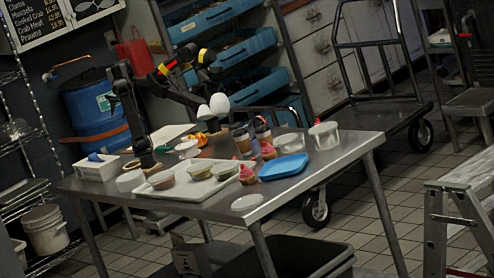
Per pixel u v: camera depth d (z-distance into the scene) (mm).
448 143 6493
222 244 5428
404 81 8008
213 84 4839
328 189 6408
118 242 6704
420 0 6443
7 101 6569
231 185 4216
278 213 6300
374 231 5622
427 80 7846
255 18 7332
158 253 6310
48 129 6739
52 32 6389
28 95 6650
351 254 4380
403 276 4399
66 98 6557
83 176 4937
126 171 4815
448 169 6102
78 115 6548
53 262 6739
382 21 7787
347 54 7687
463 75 6399
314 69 7421
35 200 6235
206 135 4951
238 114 7314
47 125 6733
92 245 5101
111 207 6987
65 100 6584
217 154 4661
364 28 7681
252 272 4702
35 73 6673
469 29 6110
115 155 5172
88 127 6539
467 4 6139
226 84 7473
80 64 6856
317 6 7417
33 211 6527
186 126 5237
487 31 6111
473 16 6129
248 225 3861
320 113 7467
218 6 6856
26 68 6636
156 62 6776
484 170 3886
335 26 6651
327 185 6477
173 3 7238
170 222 6563
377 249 5403
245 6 6982
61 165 6291
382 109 6533
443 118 6678
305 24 7359
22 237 6659
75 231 6874
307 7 7364
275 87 7153
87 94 6475
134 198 4452
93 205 6897
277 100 7333
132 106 4712
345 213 5977
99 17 6567
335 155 4158
